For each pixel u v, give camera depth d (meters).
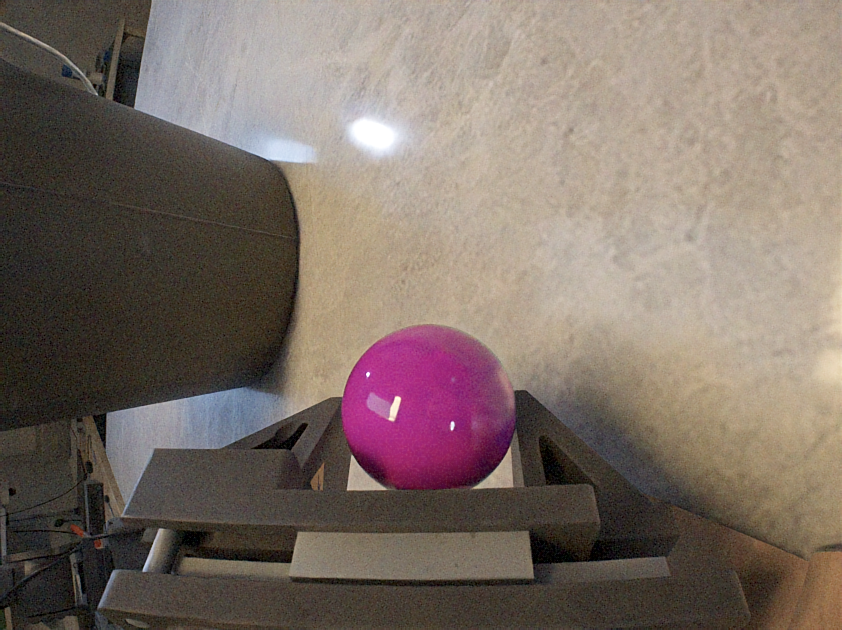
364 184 0.329
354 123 0.341
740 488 0.155
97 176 0.283
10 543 1.815
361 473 0.320
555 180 0.217
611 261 0.196
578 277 0.207
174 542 0.089
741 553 0.147
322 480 0.114
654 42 0.182
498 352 0.239
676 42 0.175
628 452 0.187
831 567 0.108
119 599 0.075
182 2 0.746
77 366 0.294
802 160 0.143
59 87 0.302
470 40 0.259
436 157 0.277
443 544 0.080
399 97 0.304
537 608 0.068
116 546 0.607
